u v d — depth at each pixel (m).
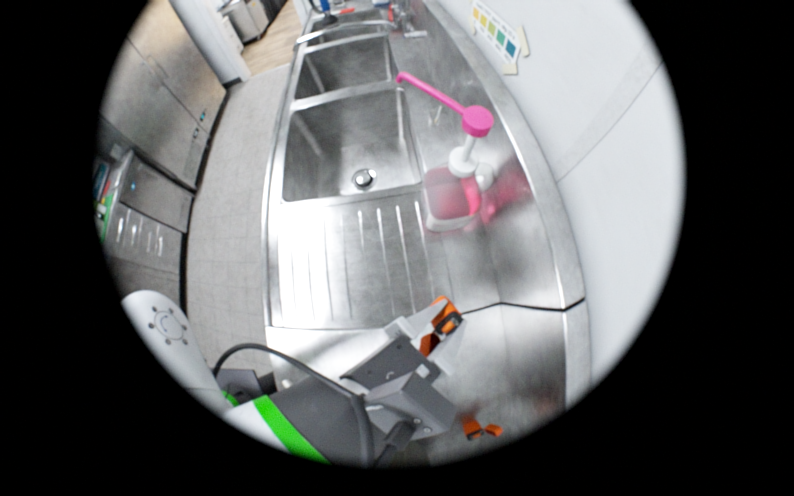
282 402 0.088
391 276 0.479
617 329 0.122
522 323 0.303
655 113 0.092
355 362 0.384
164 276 1.060
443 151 0.607
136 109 0.898
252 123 2.041
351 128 0.887
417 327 0.215
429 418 0.066
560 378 0.156
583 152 0.210
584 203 0.218
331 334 0.420
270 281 0.485
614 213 0.163
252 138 1.942
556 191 0.270
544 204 0.265
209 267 1.383
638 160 0.123
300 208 0.571
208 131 1.899
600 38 0.130
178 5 1.183
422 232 0.517
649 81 0.089
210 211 1.623
